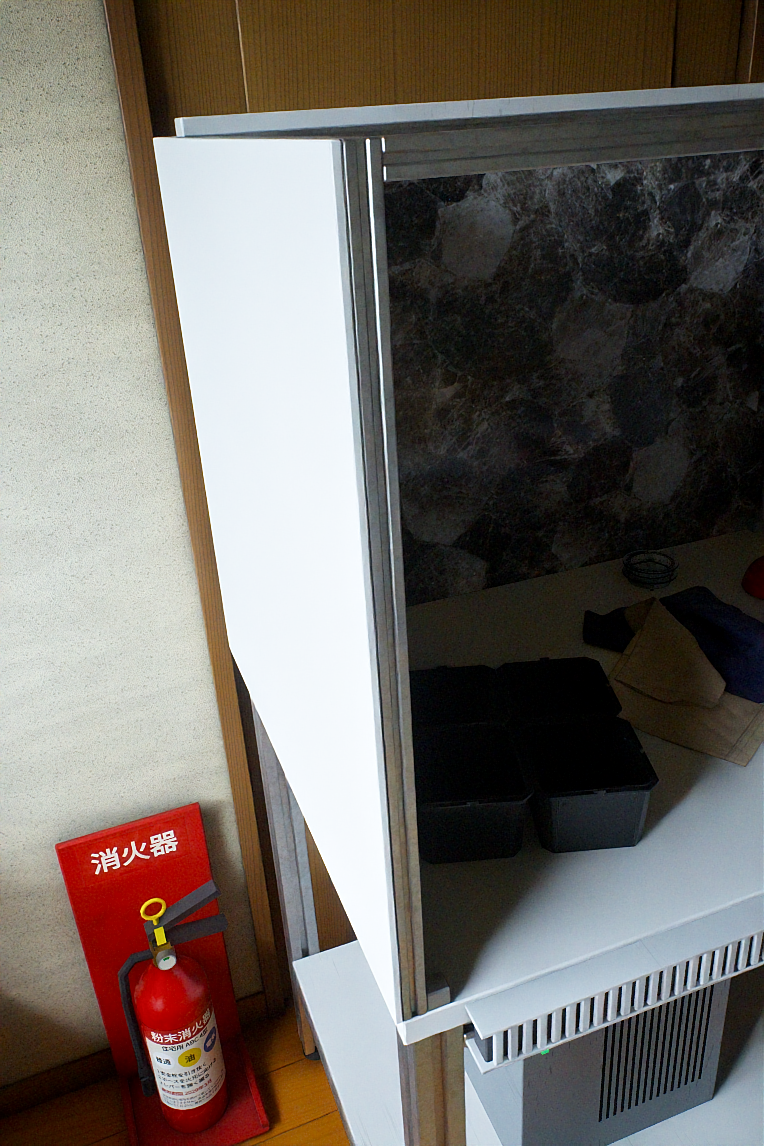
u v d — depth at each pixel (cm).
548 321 118.8
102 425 110.3
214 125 82.5
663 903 78.9
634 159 49.0
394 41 106.7
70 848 127.7
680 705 103.7
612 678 107.6
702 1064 113.1
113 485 113.6
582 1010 72.2
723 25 121.8
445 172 45.7
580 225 115.1
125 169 100.7
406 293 110.8
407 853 63.5
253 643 99.8
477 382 118.7
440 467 121.7
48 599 116.1
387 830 61.6
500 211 110.8
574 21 113.6
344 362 48.0
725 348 130.0
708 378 131.1
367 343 47.8
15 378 104.6
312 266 50.0
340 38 104.4
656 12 117.1
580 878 81.9
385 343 48.1
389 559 53.8
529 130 46.4
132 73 96.4
